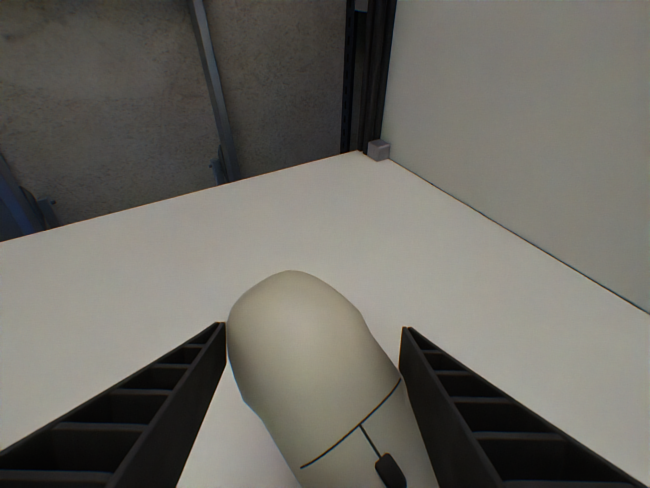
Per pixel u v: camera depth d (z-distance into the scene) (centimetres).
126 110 73.1
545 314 32.5
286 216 45.2
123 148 76.9
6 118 64.0
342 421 11.2
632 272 32.7
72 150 72.1
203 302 33.5
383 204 47.5
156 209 46.3
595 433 24.2
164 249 39.8
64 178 74.3
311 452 11.1
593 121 31.6
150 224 43.6
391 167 56.4
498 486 6.4
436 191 50.4
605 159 31.7
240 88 82.7
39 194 73.5
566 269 37.4
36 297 33.9
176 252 39.4
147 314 32.3
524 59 35.0
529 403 25.8
